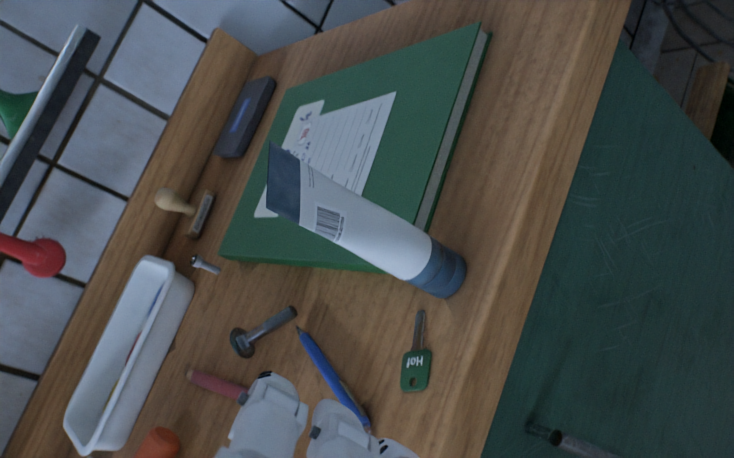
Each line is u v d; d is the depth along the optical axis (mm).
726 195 647
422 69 526
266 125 771
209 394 587
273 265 604
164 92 858
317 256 521
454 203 446
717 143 1193
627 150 540
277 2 951
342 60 689
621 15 449
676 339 601
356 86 602
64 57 729
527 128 424
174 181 849
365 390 430
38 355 781
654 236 571
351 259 482
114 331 766
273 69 838
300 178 355
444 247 402
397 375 413
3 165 698
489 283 389
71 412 740
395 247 371
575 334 508
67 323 790
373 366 435
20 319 768
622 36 1475
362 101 580
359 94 590
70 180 794
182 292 698
